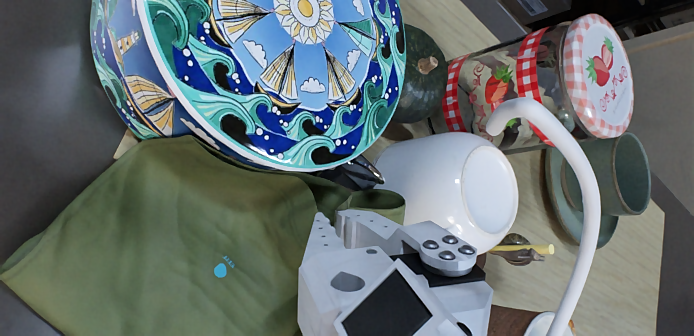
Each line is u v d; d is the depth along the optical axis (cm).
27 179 28.1
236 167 29.1
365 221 27.7
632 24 209.0
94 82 30.7
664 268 75.6
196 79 25.5
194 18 25.6
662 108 129.3
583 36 37.8
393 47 34.0
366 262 22.1
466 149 38.6
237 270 32.0
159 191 31.8
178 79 25.1
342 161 30.7
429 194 37.9
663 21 207.8
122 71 28.1
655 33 138.5
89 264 28.0
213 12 26.1
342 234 28.8
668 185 119.8
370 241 26.8
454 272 22.1
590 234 15.4
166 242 30.8
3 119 27.7
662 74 133.4
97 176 30.3
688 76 128.4
